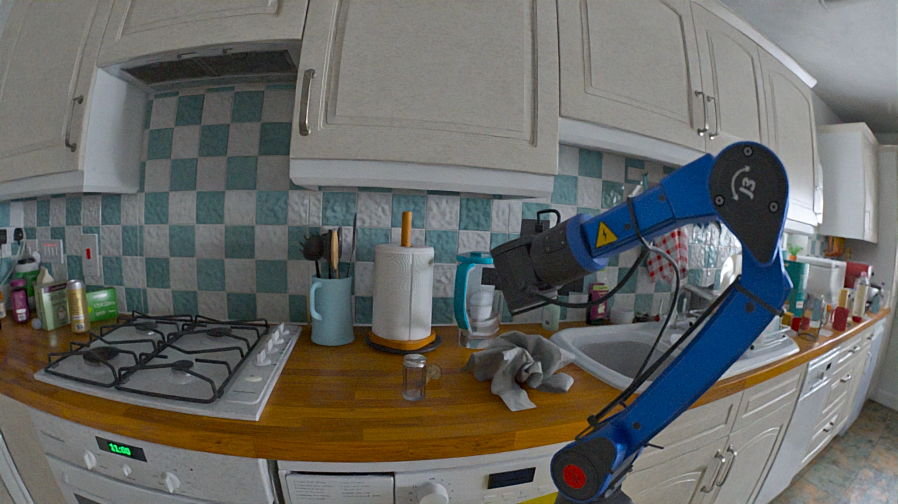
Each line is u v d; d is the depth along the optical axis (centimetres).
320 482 52.4
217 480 47.3
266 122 97.1
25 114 50.1
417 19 72.5
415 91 74.9
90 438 41.0
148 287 94.6
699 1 86.6
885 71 78.3
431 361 86.1
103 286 90.2
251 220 99.9
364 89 72.7
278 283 103.9
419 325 90.6
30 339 54.9
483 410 63.7
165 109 88.5
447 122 77.3
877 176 132.7
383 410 61.9
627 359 108.6
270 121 97.3
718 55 91.4
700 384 22.7
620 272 127.4
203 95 91.0
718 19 90.2
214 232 97.8
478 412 63.0
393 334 89.1
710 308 26.5
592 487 28.0
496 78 78.0
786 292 17.8
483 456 58.9
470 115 78.0
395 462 55.8
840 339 89.1
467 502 58.9
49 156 55.5
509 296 38.8
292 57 78.0
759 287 19.3
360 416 59.1
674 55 87.4
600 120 84.6
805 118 107.8
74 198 83.3
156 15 58.2
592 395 69.0
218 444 46.6
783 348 81.4
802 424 91.3
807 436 96.4
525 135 81.4
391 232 109.0
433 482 56.7
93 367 52.5
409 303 88.6
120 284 91.8
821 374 85.9
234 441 47.1
